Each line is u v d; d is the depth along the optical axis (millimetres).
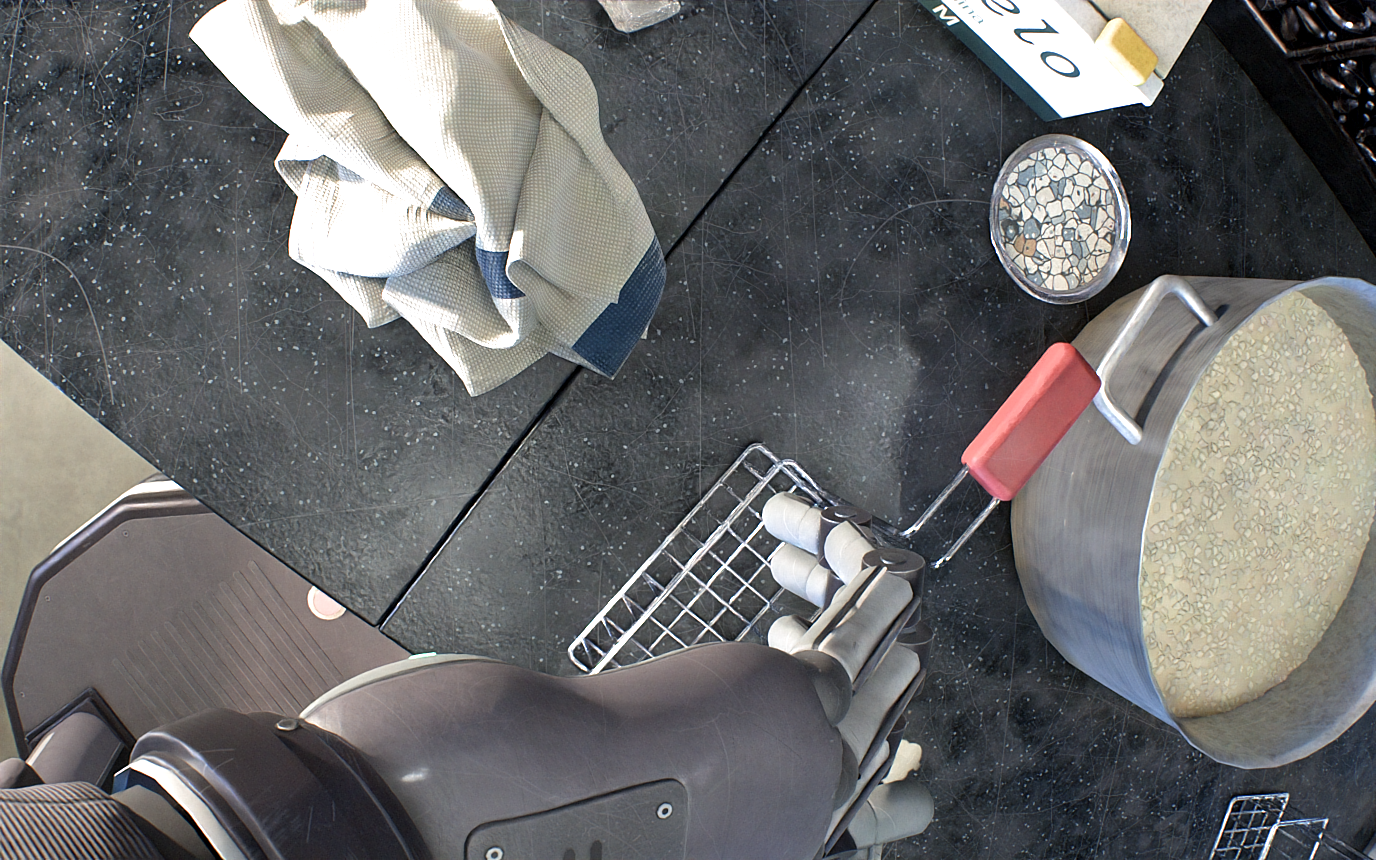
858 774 209
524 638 597
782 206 596
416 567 577
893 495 636
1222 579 623
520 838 157
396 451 566
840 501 528
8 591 1329
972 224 624
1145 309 521
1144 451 525
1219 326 527
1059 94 582
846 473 627
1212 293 572
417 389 564
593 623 600
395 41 493
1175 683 626
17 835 107
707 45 573
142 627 1144
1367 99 579
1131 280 656
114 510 1124
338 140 488
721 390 603
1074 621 599
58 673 1125
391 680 163
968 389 638
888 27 596
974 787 682
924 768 670
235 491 549
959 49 607
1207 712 636
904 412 631
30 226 502
